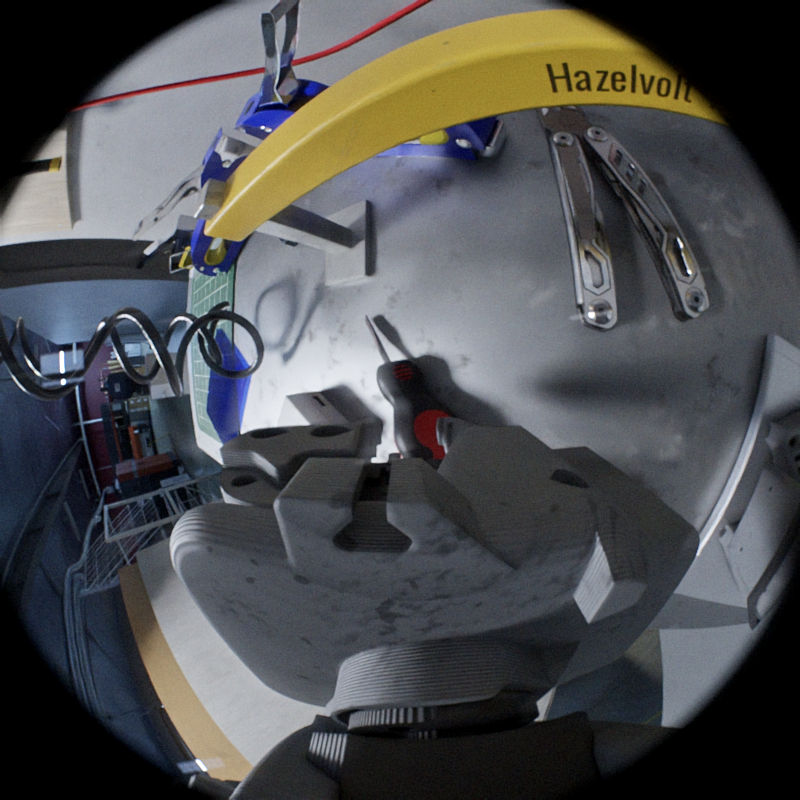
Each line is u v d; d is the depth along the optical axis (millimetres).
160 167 187
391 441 179
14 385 1847
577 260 89
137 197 222
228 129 135
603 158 66
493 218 119
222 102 128
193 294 389
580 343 108
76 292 1286
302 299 211
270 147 66
